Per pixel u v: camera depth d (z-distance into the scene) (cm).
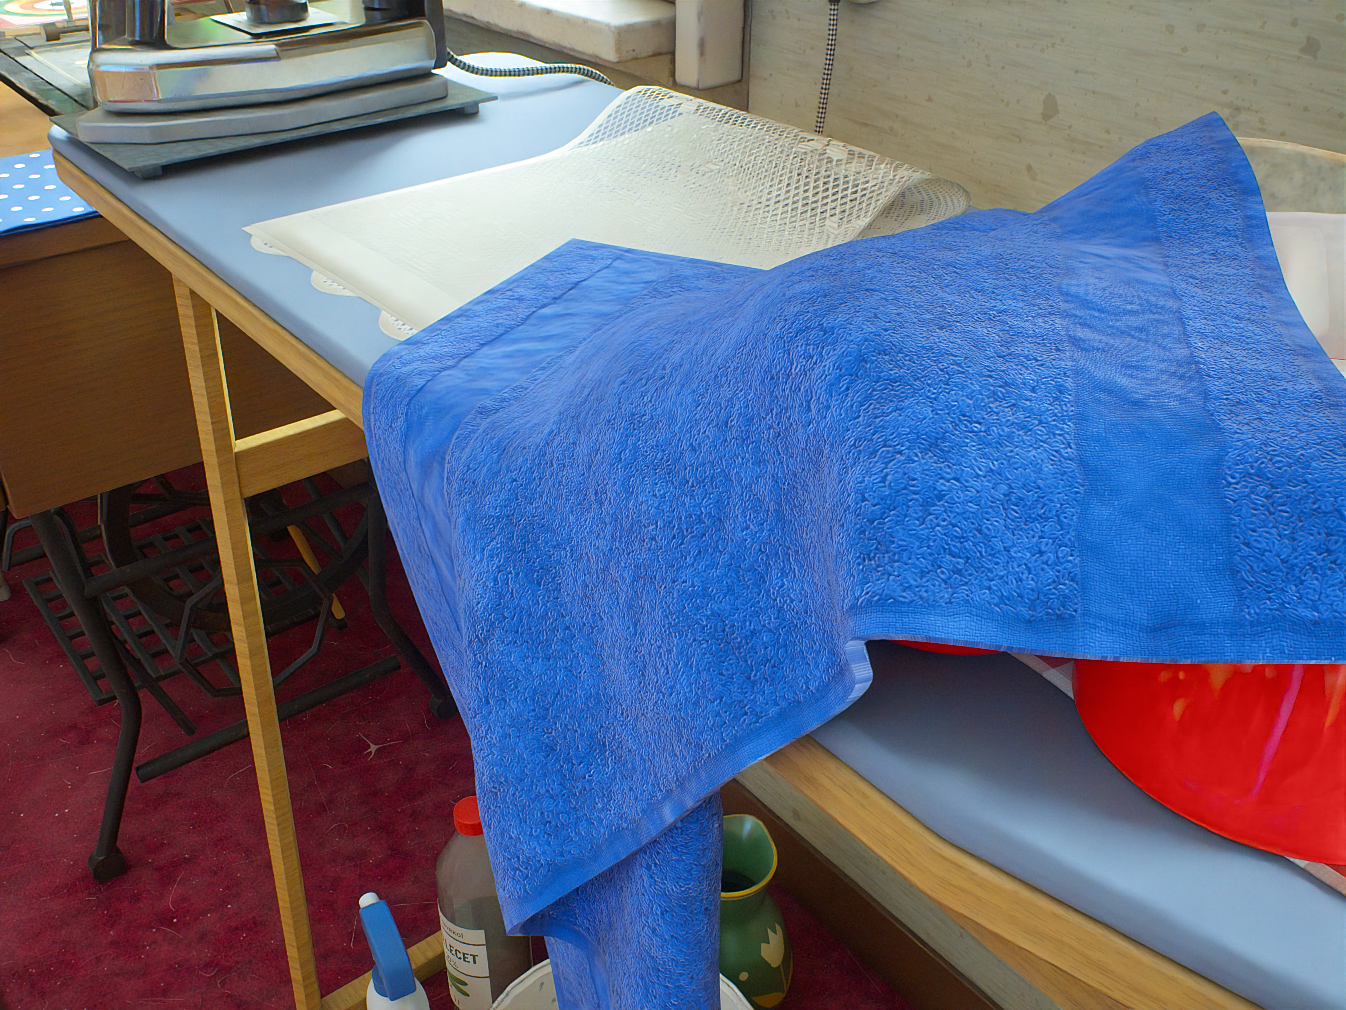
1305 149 43.6
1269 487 25.1
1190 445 26.4
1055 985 53.7
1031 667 33.8
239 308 58.6
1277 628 24.1
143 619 175.7
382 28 75.9
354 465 198.1
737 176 65.6
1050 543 26.0
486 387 46.2
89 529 172.6
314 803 146.1
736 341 33.4
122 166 68.1
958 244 35.0
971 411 27.8
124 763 131.0
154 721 157.9
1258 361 29.1
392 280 56.5
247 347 103.2
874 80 89.0
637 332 39.4
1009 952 55.4
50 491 97.9
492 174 70.2
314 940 129.7
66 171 76.3
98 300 94.0
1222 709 27.6
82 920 131.7
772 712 32.0
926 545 26.5
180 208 65.1
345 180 69.2
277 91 72.8
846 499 28.0
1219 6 68.2
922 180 65.8
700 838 36.5
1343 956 26.0
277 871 107.8
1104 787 30.0
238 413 105.2
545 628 38.3
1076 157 78.2
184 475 209.2
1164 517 25.6
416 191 67.4
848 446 28.4
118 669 125.8
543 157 72.2
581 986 49.4
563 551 38.0
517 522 39.3
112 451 99.7
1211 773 28.2
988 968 112.8
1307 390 27.5
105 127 70.5
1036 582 25.8
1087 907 27.8
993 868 29.5
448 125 78.7
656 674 34.5
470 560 40.3
